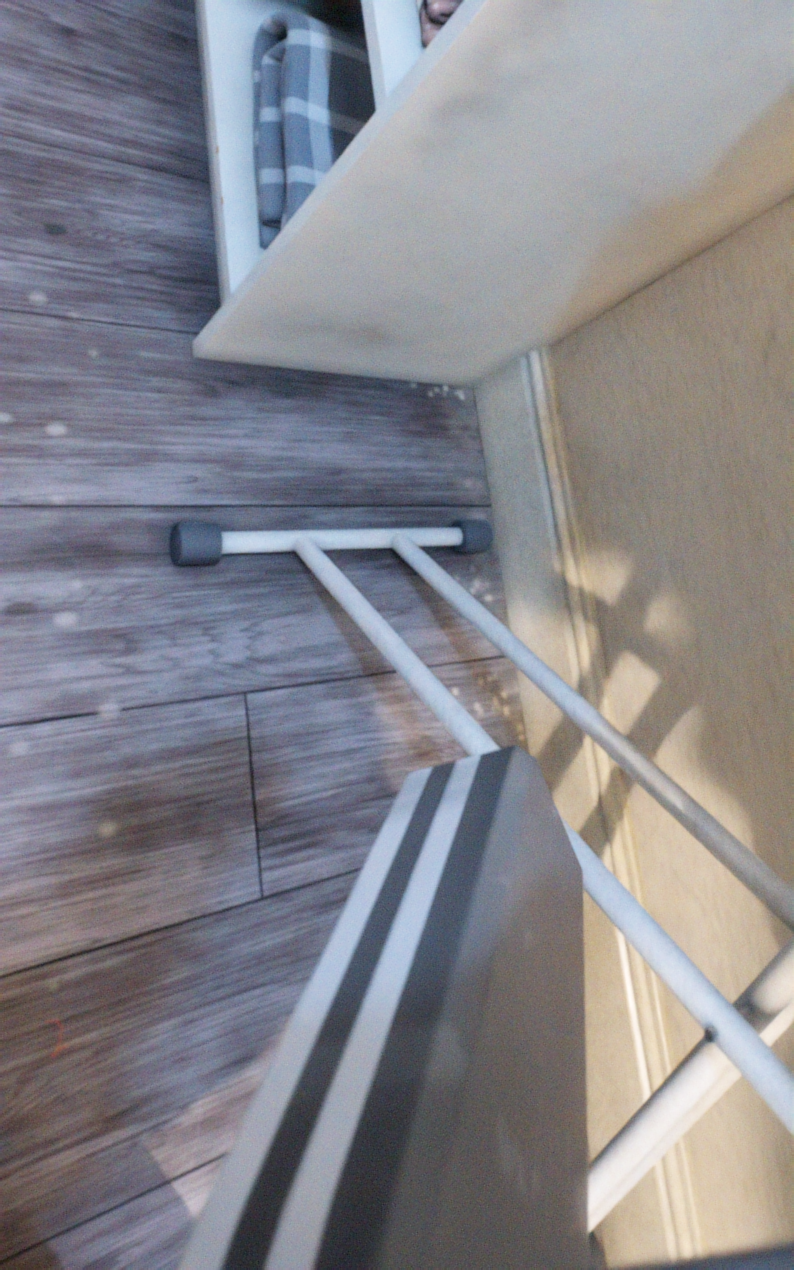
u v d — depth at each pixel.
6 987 0.677
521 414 1.065
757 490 0.811
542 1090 0.069
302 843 0.849
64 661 0.764
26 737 0.730
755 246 0.818
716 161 0.711
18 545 0.766
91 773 0.753
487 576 1.078
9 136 0.860
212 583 0.863
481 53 0.546
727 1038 0.456
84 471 0.817
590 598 0.981
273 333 0.890
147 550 0.833
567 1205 0.066
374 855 0.083
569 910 0.090
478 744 0.641
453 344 0.995
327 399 1.005
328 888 0.852
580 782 0.970
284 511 0.933
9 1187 0.646
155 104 0.970
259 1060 0.773
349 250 0.754
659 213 0.779
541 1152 0.065
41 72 0.898
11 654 0.740
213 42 0.935
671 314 0.899
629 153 0.680
